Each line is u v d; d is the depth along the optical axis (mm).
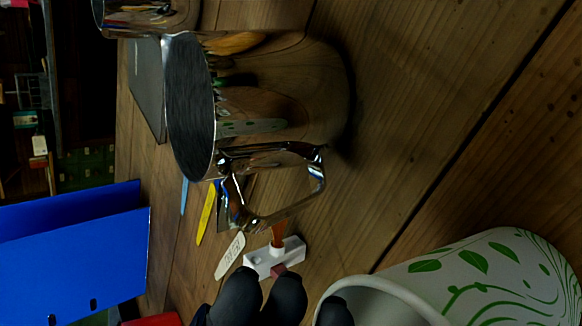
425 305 93
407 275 113
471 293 107
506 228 169
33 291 664
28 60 2332
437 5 189
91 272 726
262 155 208
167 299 713
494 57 169
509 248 143
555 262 148
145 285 859
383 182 233
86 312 787
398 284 101
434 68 195
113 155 2700
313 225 299
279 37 218
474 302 104
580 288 153
